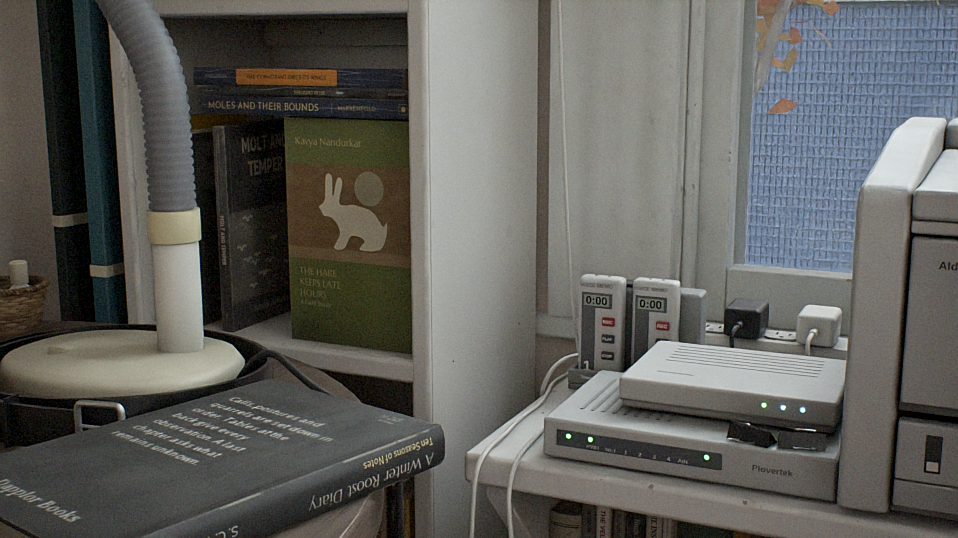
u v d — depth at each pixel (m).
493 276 1.152
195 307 0.899
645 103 1.177
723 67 1.181
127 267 1.176
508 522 0.861
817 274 1.189
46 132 1.206
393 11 0.987
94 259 1.199
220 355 0.899
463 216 1.077
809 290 1.185
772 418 0.832
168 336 0.895
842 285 1.170
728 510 0.803
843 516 0.770
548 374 1.115
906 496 0.744
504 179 1.157
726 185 1.203
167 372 0.851
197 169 1.150
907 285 0.736
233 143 1.127
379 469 0.690
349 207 1.071
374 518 0.706
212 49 1.251
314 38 1.303
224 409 0.773
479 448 0.899
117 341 0.934
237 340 0.963
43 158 1.334
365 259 1.074
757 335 1.091
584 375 1.033
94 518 0.591
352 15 1.069
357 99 1.041
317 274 1.101
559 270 1.250
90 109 1.163
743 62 1.294
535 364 1.307
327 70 1.049
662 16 1.149
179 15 1.089
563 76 1.207
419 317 1.032
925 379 0.725
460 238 1.075
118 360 0.875
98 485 0.637
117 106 1.142
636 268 1.215
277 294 1.218
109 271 1.199
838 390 0.839
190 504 0.608
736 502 0.800
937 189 0.708
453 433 1.097
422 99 0.989
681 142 1.185
